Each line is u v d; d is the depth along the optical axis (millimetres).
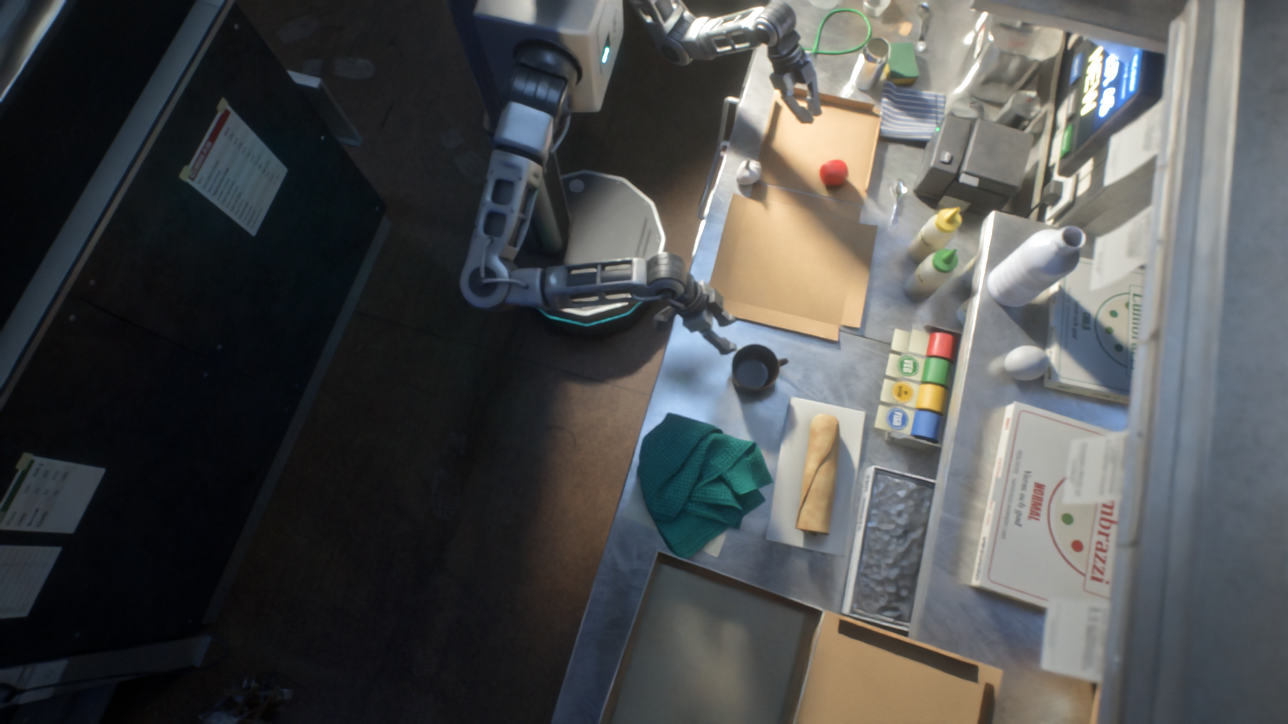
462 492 2324
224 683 2163
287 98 1843
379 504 2313
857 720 1192
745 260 1574
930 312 1542
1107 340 1304
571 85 1236
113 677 1782
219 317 1825
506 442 2370
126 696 2154
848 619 1287
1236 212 722
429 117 2723
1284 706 594
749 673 1336
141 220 1508
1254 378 673
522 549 2273
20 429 1372
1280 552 629
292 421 2323
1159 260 785
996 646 1198
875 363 1510
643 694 1326
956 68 1719
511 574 2252
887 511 1382
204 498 1971
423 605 2226
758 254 1578
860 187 1624
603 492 2323
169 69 1518
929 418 1404
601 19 1268
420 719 2135
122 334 1543
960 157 1516
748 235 1591
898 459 1452
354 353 2457
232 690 2126
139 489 1722
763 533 1411
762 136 1666
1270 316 691
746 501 1422
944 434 1467
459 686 2161
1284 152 742
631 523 1417
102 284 1459
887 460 1452
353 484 2331
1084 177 1380
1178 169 788
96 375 1508
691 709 1319
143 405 1659
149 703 2148
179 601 1990
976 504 1264
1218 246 719
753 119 1679
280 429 2240
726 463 1432
